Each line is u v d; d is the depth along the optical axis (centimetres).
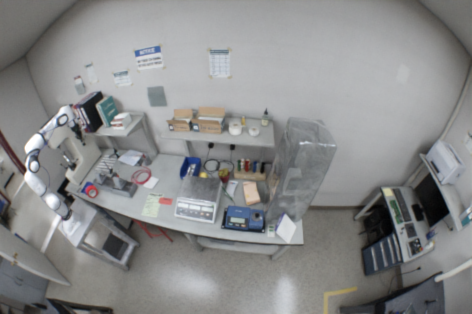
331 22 66.5
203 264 157.3
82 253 140.4
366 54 73.1
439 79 56.5
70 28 68.8
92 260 137.9
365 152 127.5
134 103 125.1
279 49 85.7
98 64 98.2
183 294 130.3
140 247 164.8
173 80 108.4
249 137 103.0
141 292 124.4
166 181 136.0
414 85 72.2
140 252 160.1
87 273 122.6
